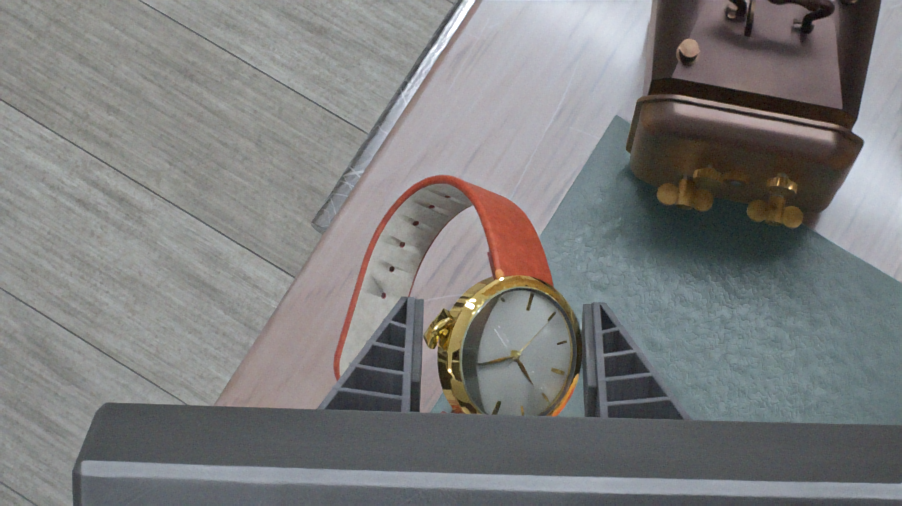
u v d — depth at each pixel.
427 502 0.333
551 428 0.351
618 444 0.345
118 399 1.572
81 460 0.334
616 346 0.538
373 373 0.519
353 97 1.620
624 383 0.519
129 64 1.626
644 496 0.333
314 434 0.346
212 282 1.590
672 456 0.341
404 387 0.513
